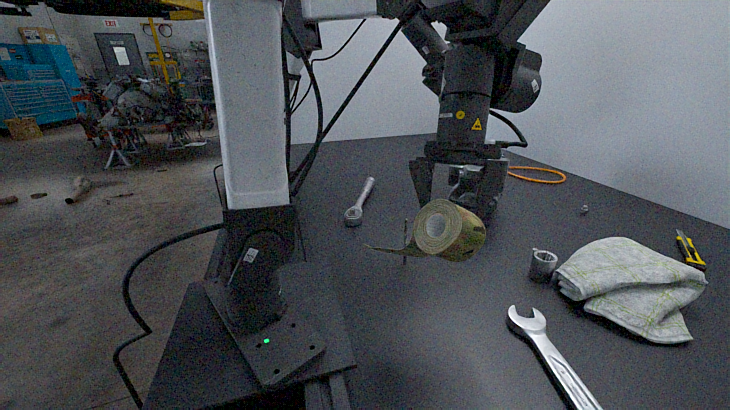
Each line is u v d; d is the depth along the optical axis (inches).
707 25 24.51
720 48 23.98
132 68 344.46
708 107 25.11
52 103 264.80
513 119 46.00
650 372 13.56
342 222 26.91
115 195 124.71
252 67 9.59
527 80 14.10
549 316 16.63
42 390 49.29
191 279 74.58
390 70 53.72
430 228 12.32
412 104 57.45
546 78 39.51
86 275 76.61
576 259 18.91
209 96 380.83
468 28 13.30
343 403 10.94
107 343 57.54
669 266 16.67
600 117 33.60
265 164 10.88
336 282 19.48
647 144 29.65
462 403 12.44
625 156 31.69
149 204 115.99
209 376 11.71
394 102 56.28
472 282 19.30
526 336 15.10
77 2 178.95
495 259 21.52
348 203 30.59
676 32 26.41
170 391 11.19
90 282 74.07
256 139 10.47
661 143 28.55
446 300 17.86
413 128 59.50
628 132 31.11
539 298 17.90
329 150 49.77
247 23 9.02
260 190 11.01
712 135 25.11
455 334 15.61
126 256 84.10
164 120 178.53
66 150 195.21
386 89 54.88
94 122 179.82
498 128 49.40
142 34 335.84
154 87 173.67
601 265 17.60
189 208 112.19
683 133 26.89
